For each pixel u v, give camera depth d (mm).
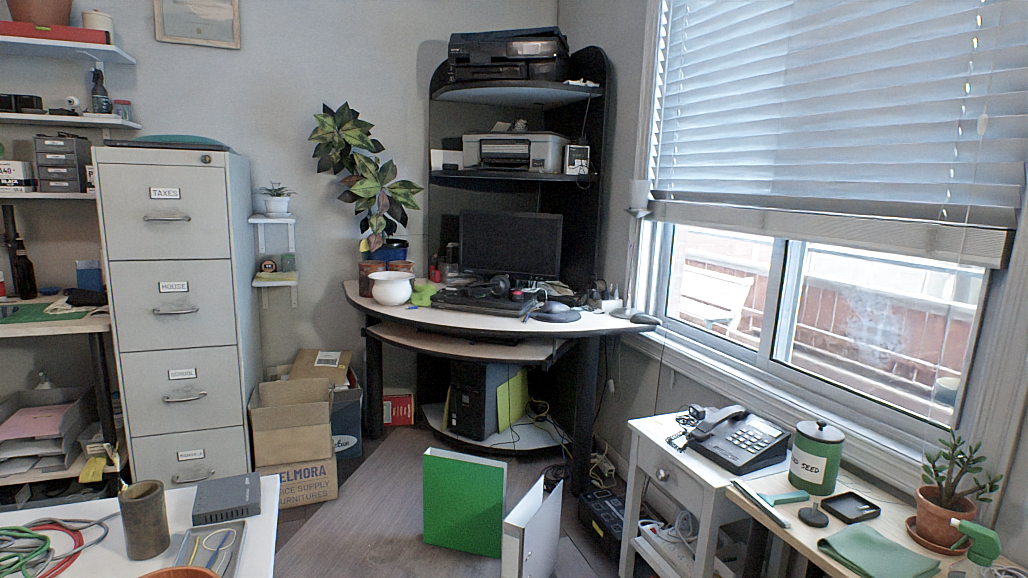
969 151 1032
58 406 1967
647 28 1963
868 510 1105
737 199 1621
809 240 1365
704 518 1295
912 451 1175
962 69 1038
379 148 2331
